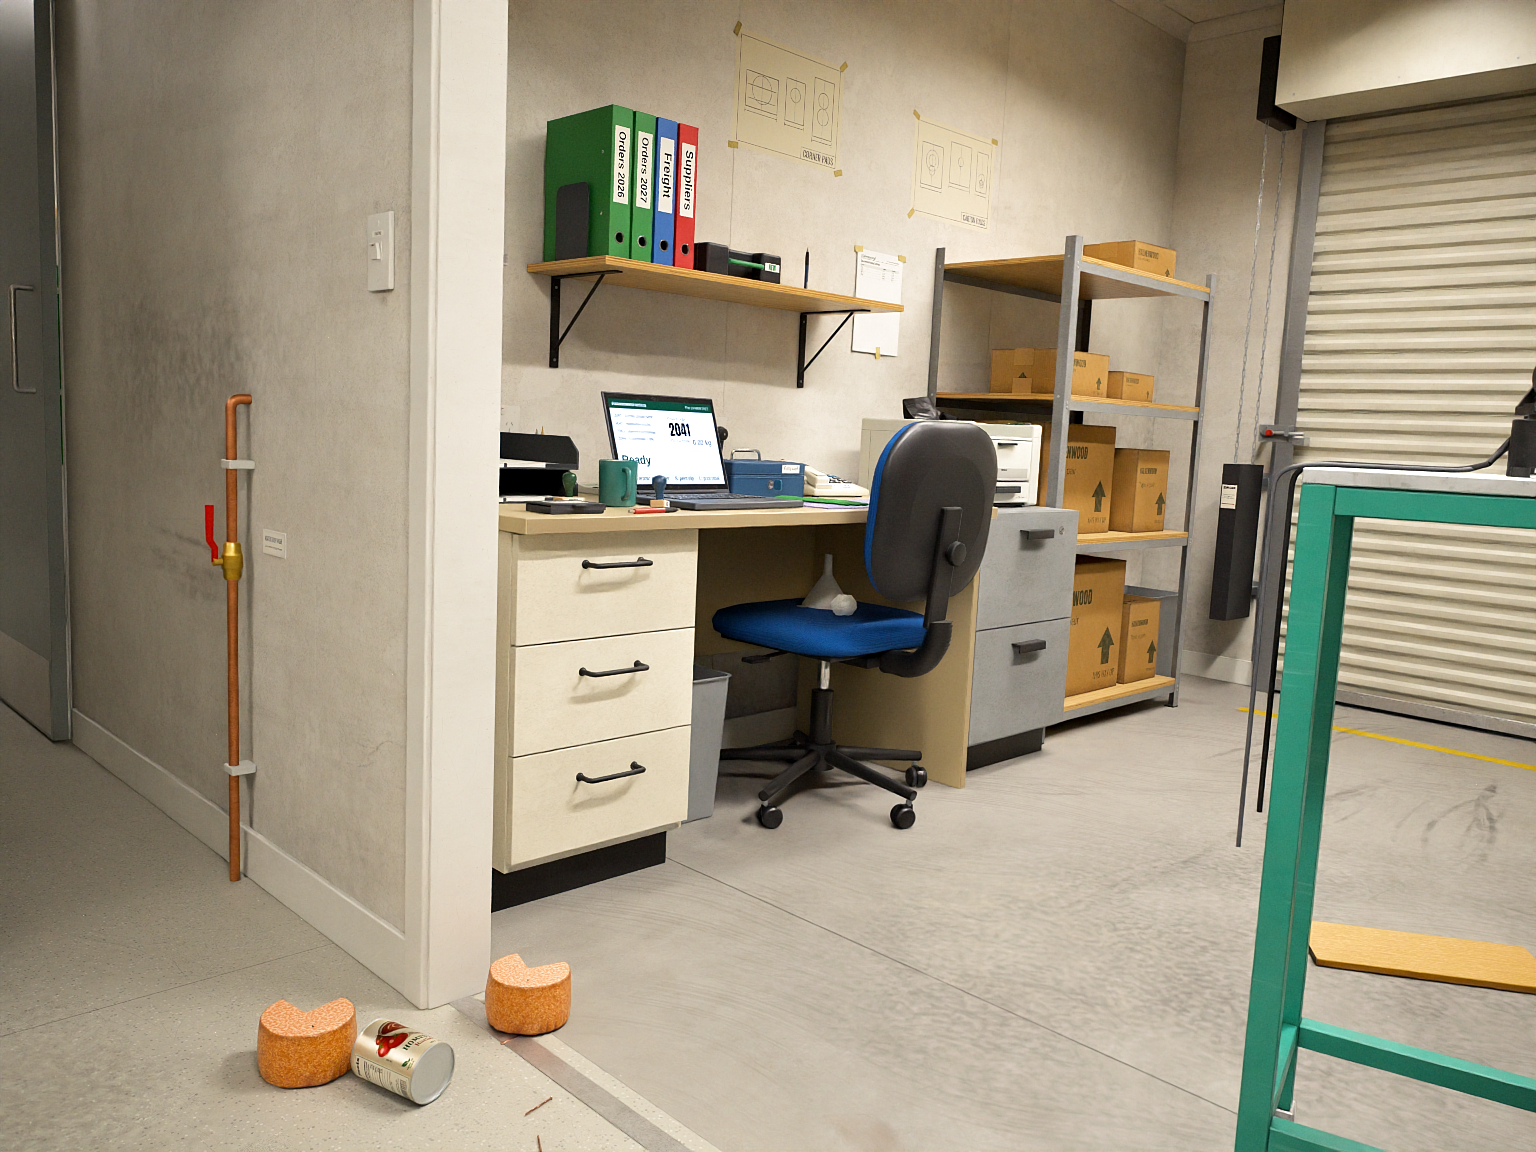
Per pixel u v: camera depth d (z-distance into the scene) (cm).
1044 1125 158.8
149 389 258.8
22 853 236.3
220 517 233.1
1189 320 472.8
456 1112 155.6
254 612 223.4
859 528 328.6
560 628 213.7
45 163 294.1
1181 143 471.3
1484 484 109.8
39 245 295.6
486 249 173.2
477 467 176.4
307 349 200.9
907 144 358.1
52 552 305.3
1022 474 334.5
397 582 182.5
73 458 302.7
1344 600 140.7
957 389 390.0
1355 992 202.4
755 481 284.6
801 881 240.6
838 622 274.2
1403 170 410.7
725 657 330.1
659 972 197.9
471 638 179.2
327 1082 160.3
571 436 285.1
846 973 200.7
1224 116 458.5
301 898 211.8
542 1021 175.0
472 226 171.2
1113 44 430.9
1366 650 427.3
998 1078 169.9
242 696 229.8
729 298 306.2
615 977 195.4
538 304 274.3
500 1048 171.9
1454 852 277.0
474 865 184.4
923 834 272.4
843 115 337.4
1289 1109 148.3
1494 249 392.4
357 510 190.8
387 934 188.5
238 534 227.0
